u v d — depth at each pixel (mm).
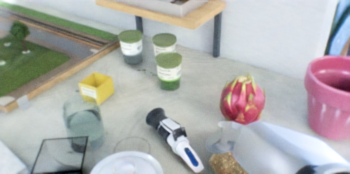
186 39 993
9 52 865
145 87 822
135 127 700
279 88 808
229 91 636
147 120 677
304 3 752
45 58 852
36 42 982
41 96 798
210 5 828
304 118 714
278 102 762
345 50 2046
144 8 816
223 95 649
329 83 701
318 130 664
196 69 887
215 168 554
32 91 785
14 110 755
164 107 754
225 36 912
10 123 718
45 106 765
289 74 860
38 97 795
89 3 1155
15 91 775
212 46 953
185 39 996
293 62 838
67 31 1031
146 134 682
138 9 816
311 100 643
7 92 768
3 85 766
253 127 270
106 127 702
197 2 808
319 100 608
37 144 663
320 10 740
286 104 756
